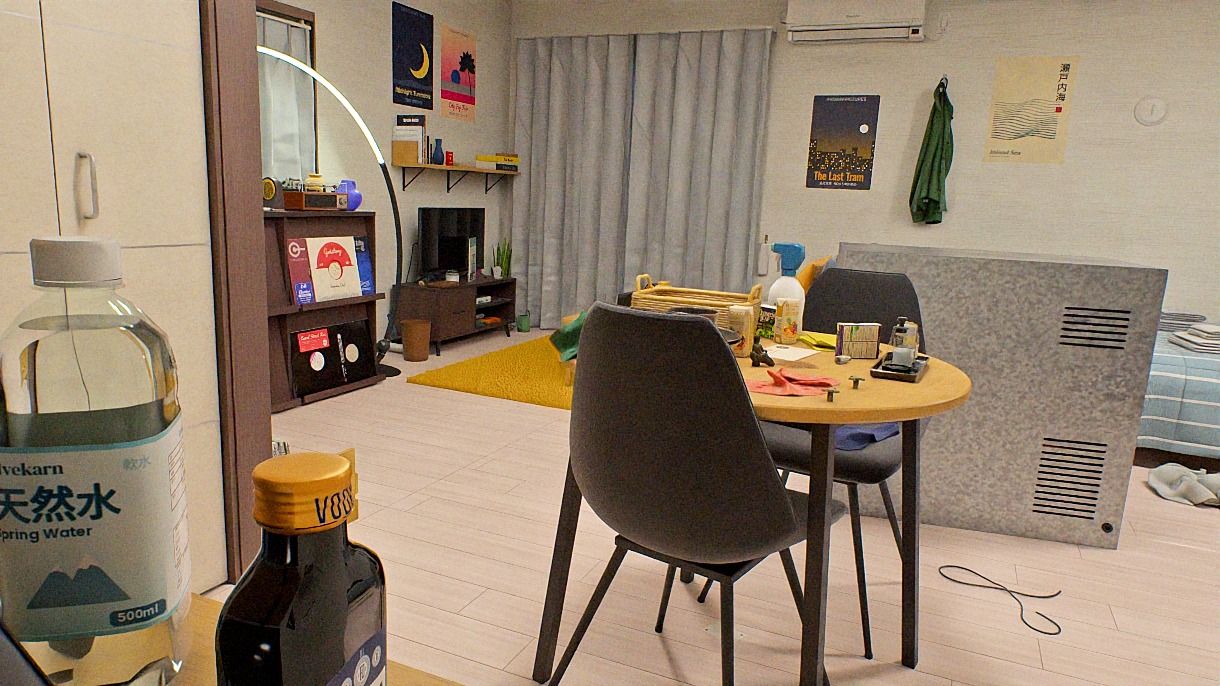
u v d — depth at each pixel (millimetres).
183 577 362
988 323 2484
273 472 256
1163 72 4322
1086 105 4490
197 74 1790
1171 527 2719
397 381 4231
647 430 1272
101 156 1616
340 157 4450
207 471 1946
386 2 4636
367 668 277
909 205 4897
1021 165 4668
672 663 1791
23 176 1487
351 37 4415
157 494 331
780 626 1968
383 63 4675
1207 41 4223
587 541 2397
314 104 4224
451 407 3782
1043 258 2597
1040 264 2418
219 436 1966
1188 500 2972
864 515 2688
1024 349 2472
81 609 323
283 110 4040
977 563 2372
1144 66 4352
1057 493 2649
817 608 1311
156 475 329
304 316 3770
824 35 4872
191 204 1817
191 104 1786
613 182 5619
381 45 4641
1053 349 2452
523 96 5791
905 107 4873
